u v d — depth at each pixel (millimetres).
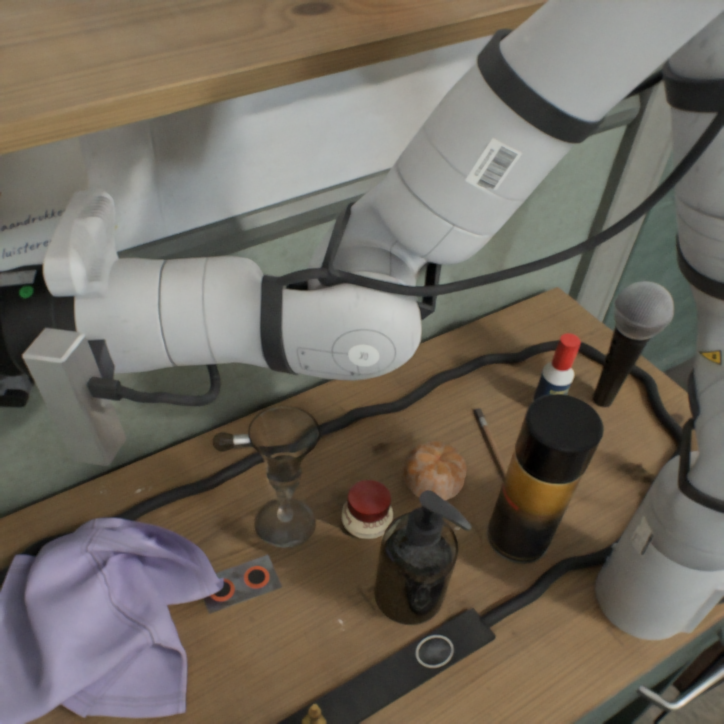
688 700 848
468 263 1027
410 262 515
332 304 463
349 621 785
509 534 808
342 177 807
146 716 712
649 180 1103
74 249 447
